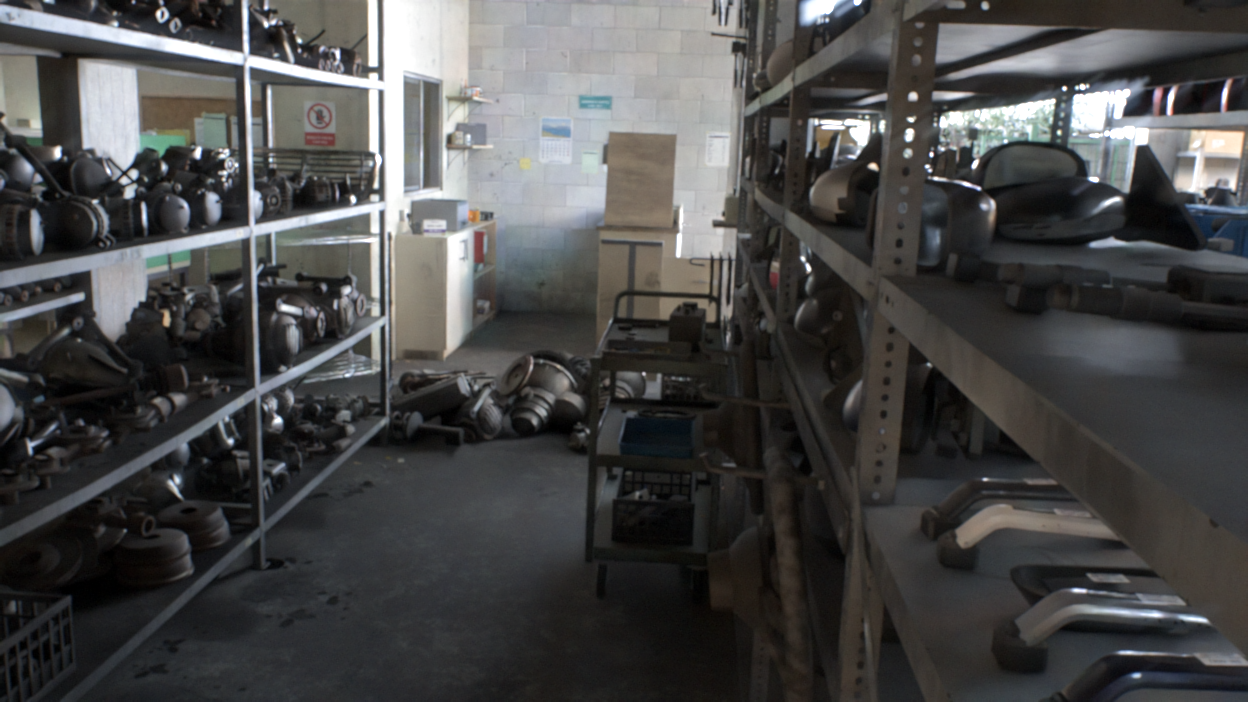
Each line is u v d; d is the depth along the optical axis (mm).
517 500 4701
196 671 3120
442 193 8711
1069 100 2229
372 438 5564
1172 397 605
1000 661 804
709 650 3376
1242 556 376
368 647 3307
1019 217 1566
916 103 1084
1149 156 1640
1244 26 1047
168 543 3350
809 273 2633
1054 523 971
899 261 1229
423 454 5321
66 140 5287
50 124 5276
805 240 1875
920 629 868
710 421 2208
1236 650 853
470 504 4626
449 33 8665
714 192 9502
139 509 3717
